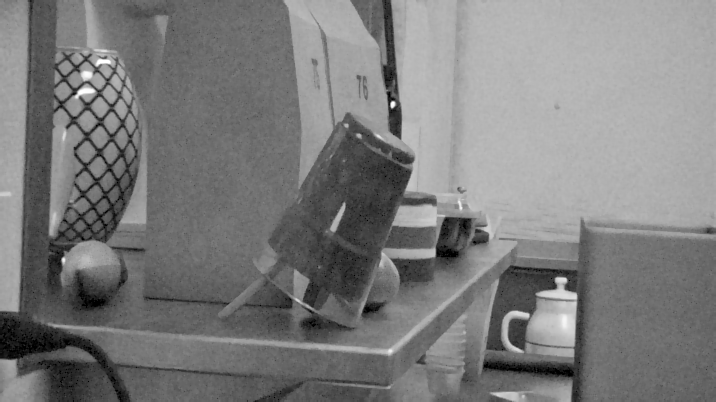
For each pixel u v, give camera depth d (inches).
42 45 38.92
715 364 74.59
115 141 52.05
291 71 46.11
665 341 74.93
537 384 94.12
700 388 74.77
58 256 59.17
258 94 46.37
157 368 39.74
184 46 46.54
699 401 74.81
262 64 46.34
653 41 131.25
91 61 52.01
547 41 132.82
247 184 46.49
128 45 66.40
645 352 75.06
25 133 38.49
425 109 115.43
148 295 46.75
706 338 74.64
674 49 130.96
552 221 133.18
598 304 75.19
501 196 133.90
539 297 105.25
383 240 42.20
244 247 46.49
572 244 128.34
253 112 46.43
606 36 131.93
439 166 126.10
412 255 56.76
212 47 46.61
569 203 132.88
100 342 39.93
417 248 56.87
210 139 46.65
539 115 133.12
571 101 132.61
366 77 62.14
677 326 74.84
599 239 75.08
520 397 81.57
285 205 46.27
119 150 52.20
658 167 131.47
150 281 46.73
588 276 75.27
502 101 133.65
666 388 75.00
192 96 46.59
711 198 130.77
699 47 130.60
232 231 46.56
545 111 133.02
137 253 62.51
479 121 134.05
